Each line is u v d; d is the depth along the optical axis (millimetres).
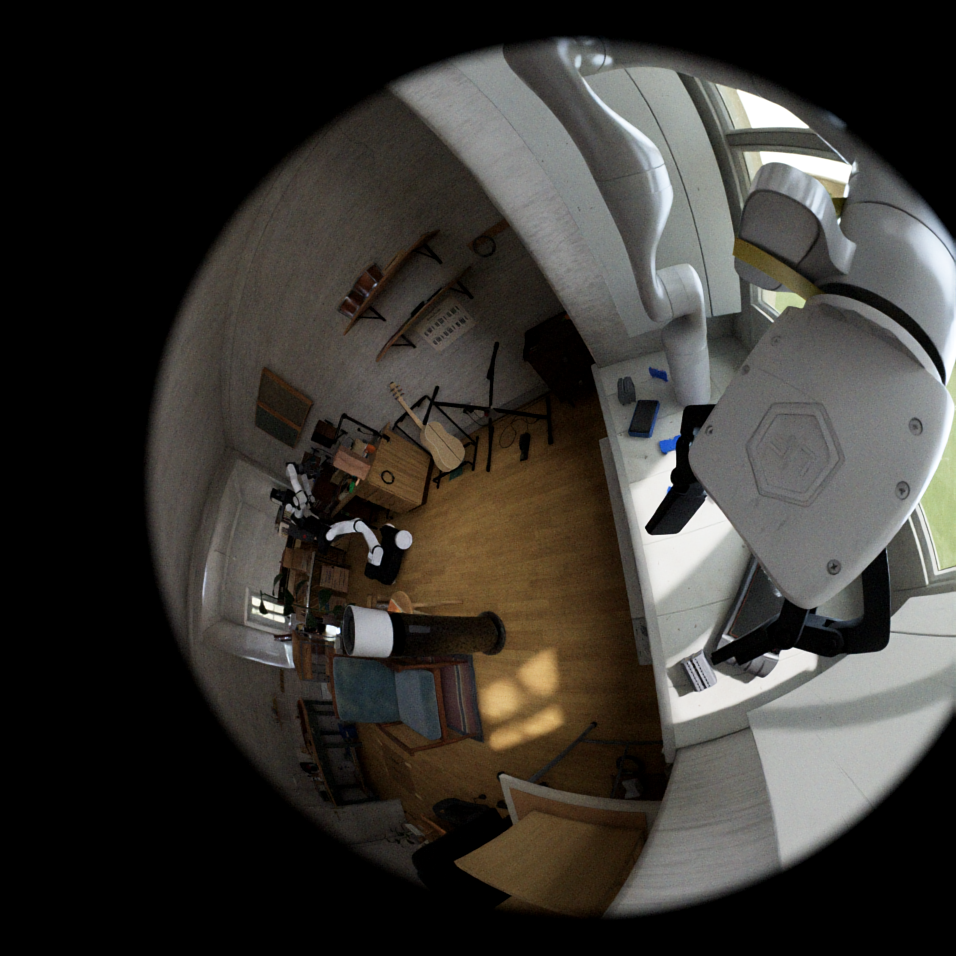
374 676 1032
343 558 3365
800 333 66
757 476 87
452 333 1551
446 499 2266
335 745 1035
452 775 980
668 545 467
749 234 53
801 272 54
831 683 126
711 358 597
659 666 374
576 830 240
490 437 2070
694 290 306
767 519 81
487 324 1559
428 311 1347
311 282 743
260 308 574
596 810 298
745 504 91
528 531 1668
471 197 763
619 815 270
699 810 104
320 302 910
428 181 581
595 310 586
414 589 1990
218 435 903
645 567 470
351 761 1123
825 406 60
